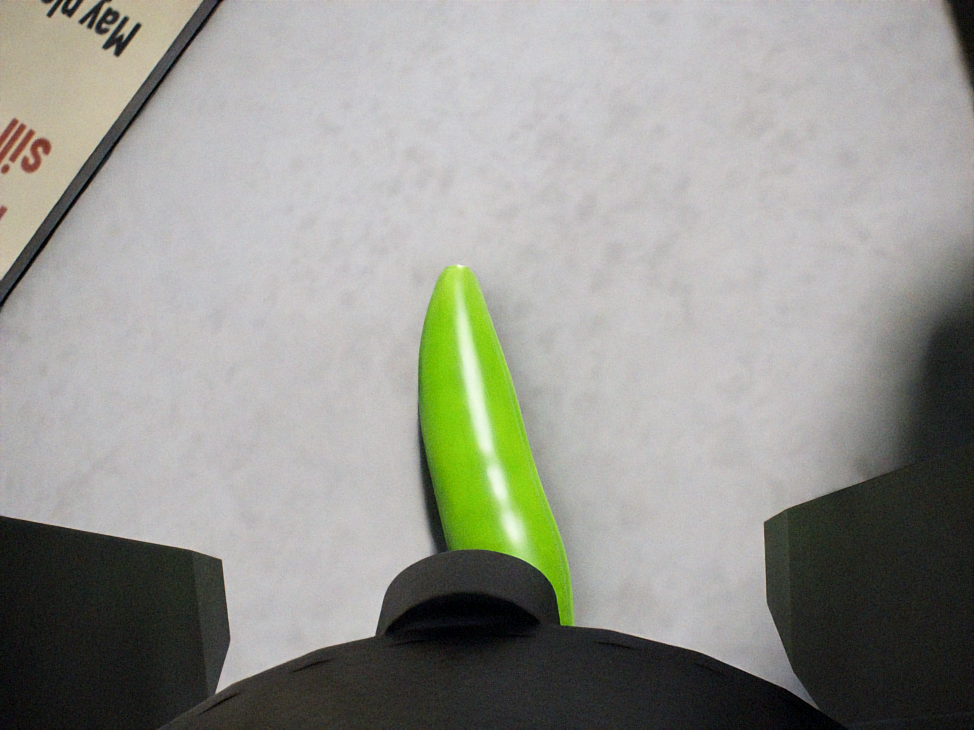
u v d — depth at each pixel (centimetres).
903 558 12.6
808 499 22.0
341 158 28.0
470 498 22.8
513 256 25.6
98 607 13.2
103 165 30.5
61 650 12.4
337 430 25.8
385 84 28.2
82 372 28.6
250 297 27.6
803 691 21.0
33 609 11.9
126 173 30.1
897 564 12.7
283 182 28.3
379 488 25.0
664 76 25.8
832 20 24.8
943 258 22.5
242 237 28.2
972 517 11.2
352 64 28.7
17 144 31.1
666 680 6.5
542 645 6.7
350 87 28.5
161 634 14.6
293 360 26.7
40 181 30.4
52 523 27.6
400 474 25.0
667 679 6.5
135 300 28.8
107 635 13.3
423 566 7.6
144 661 14.1
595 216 25.3
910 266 22.7
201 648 15.7
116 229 29.7
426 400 24.0
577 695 6.1
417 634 6.9
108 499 27.2
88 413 28.2
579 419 24.0
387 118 27.9
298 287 27.3
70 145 30.4
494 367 24.0
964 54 23.6
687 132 25.2
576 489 23.6
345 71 28.7
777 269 23.6
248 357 27.1
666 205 24.8
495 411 23.5
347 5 29.4
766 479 22.4
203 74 30.3
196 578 15.7
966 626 11.5
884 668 13.2
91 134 30.3
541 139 26.3
